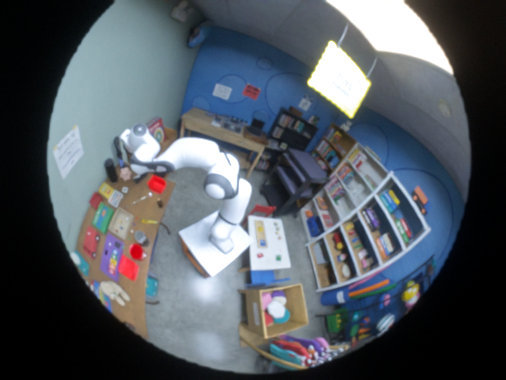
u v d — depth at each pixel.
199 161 0.419
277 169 2.129
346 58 0.527
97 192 0.440
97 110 0.339
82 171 0.265
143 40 0.443
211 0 0.545
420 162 0.745
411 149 0.914
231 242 0.784
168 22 0.544
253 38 1.587
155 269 0.747
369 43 0.411
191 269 0.987
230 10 0.765
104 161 0.513
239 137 2.031
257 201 2.300
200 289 0.835
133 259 0.369
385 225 1.036
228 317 0.646
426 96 0.259
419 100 0.374
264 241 1.204
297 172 1.714
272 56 1.807
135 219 0.578
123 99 0.604
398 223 0.727
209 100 2.172
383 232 1.018
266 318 0.563
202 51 1.614
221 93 2.124
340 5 0.252
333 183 1.969
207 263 0.648
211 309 0.672
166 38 0.704
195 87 1.986
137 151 0.392
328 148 2.363
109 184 0.575
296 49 1.406
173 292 0.649
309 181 1.563
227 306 0.772
